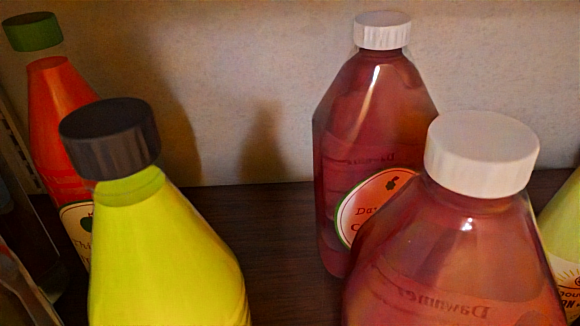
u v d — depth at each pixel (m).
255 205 0.554
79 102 0.300
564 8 0.467
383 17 0.328
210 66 0.508
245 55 0.500
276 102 0.536
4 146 0.576
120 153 0.143
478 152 0.166
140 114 0.150
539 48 0.494
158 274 0.167
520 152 0.165
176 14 0.472
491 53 0.498
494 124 0.183
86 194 0.320
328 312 0.413
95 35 0.486
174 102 0.536
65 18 0.475
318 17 0.473
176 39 0.488
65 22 0.477
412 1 0.463
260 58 0.502
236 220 0.532
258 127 0.557
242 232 0.514
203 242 0.183
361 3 0.464
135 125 0.144
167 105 0.539
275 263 0.469
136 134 0.145
